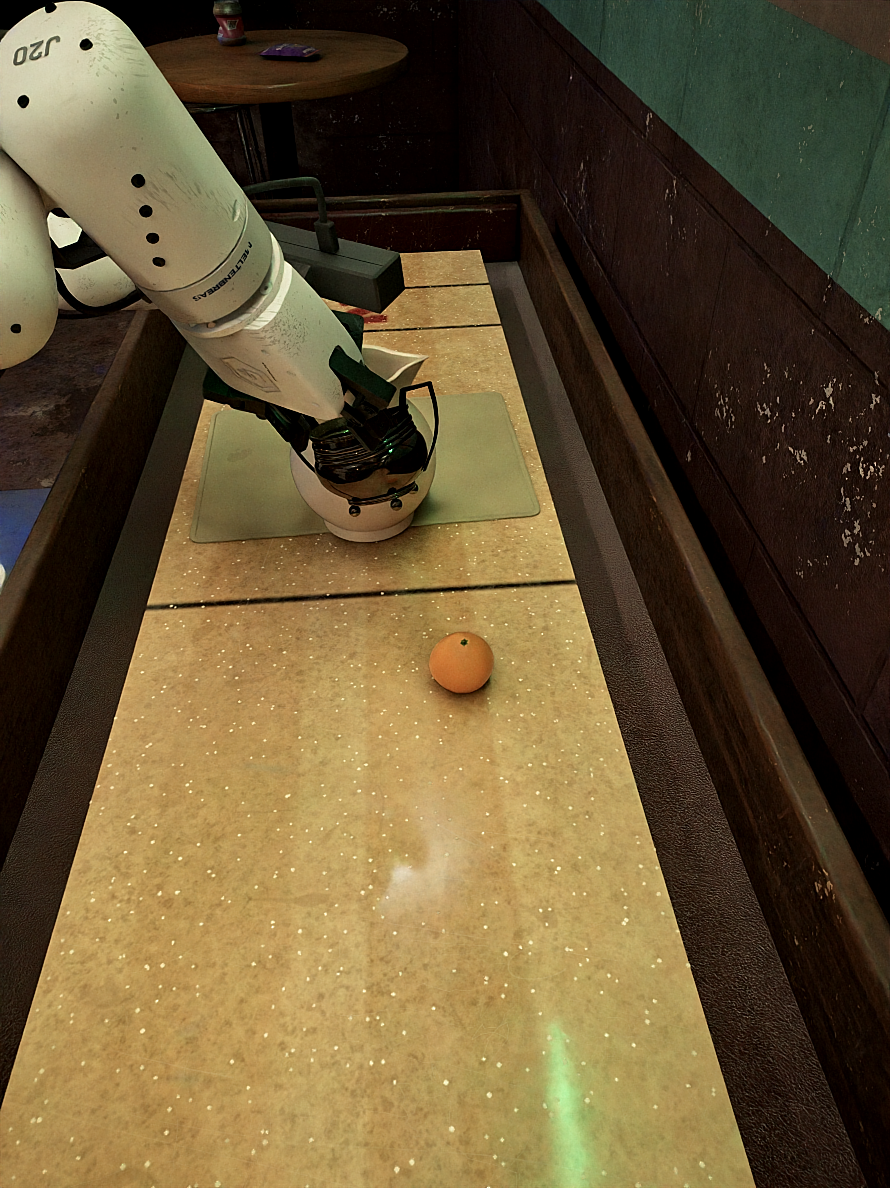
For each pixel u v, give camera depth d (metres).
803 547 0.689
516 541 0.852
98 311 0.468
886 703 0.584
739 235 0.779
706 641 0.709
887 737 0.586
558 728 0.671
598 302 1.312
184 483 0.941
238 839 0.602
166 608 0.786
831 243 0.621
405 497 0.802
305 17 3.155
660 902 0.561
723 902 0.635
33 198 0.393
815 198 0.640
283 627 0.764
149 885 0.577
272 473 0.949
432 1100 0.476
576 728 0.671
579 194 1.398
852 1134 0.518
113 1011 0.516
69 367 2.847
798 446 0.688
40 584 0.767
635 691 0.792
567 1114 0.470
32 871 0.666
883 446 0.569
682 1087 0.479
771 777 0.597
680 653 0.778
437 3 3.156
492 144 2.432
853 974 0.502
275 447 0.990
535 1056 0.492
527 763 0.647
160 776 0.644
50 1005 0.520
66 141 0.355
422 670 0.721
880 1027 0.476
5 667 0.692
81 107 0.349
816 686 0.682
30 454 2.443
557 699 0.694
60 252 0.419
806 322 0.663
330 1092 0.480
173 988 0.525
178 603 0.791
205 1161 0.457
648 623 0.860
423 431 0.806
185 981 0.528
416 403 1.062
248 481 0.938
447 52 3.256
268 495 0.917
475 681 0.674
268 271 0.476
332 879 0.578
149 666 0.731
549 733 0.668
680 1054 0.492
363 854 0.591
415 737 0.667
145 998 0.521
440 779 0.637
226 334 0.477
